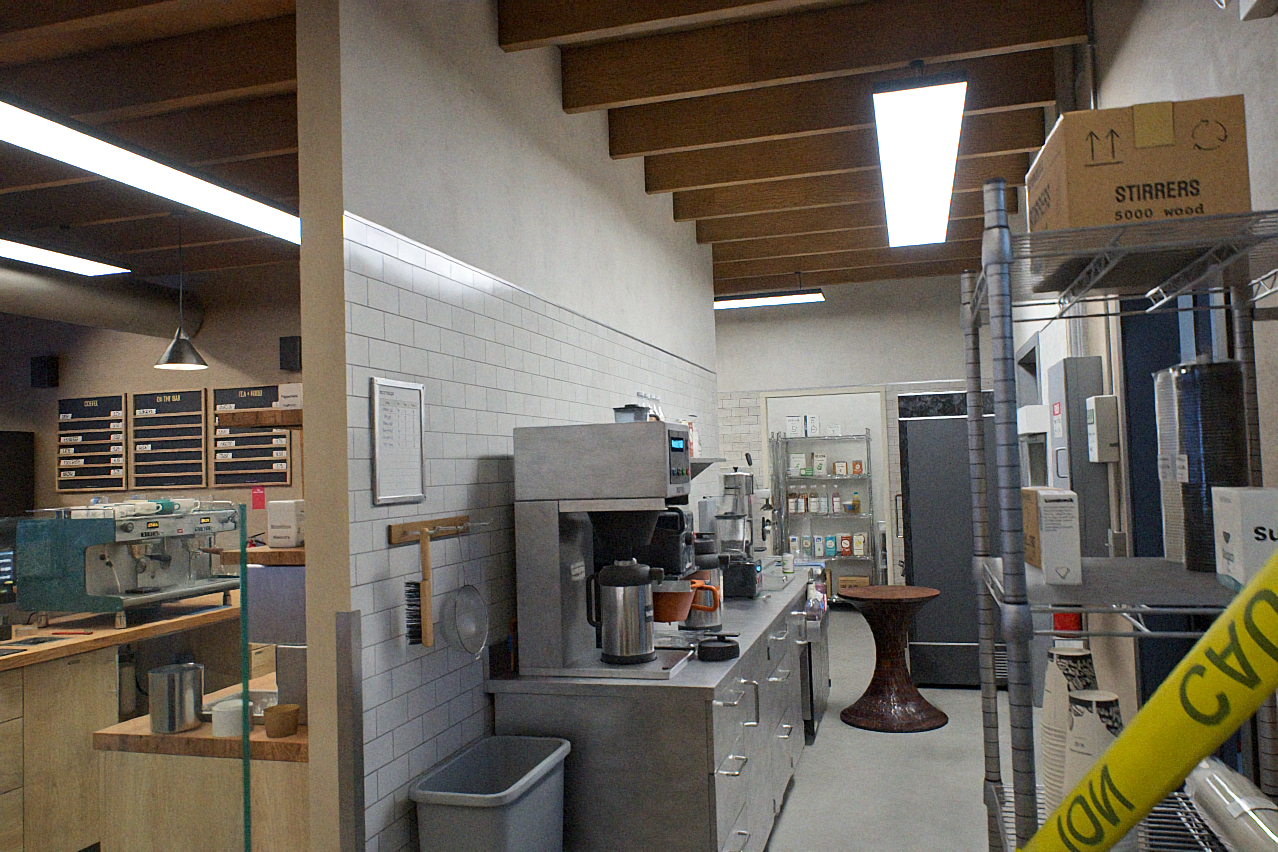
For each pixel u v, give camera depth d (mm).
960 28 3407
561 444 2933
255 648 4825
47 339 7203
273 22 3474
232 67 3516
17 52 3685
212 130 4267
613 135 4396
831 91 4131
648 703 2768
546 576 2931
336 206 2291
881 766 4816
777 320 8215
